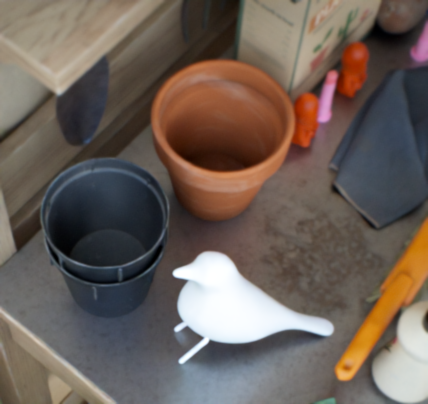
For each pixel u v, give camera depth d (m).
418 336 0.981
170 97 1.106
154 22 1.161
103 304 1.081
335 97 1.256
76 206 1.073
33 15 0.643
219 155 1.210
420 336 0.980
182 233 1.175
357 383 1.102
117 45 1.147
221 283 0.947
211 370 1.106
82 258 1.113
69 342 1.117
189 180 1.066
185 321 1.023
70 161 1.245
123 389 1.096
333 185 1.204
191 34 1.259
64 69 0.627
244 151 1.187
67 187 1.039
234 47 1.285
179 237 1.173
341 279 1.153
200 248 1.167
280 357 1.113
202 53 1.324
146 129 1.233
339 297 1.144
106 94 1.070
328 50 1.198
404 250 1.153
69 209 1.067
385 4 1.257
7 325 1.284
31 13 0.644
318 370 1.108
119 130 1.268
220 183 1.054
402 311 1.113
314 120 1.187
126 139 1.303
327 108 1.222
